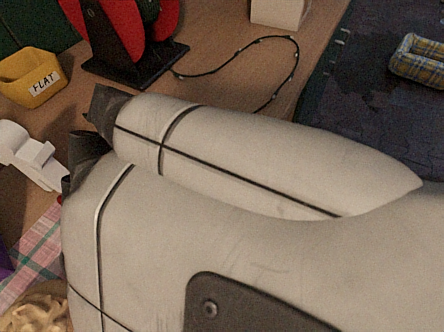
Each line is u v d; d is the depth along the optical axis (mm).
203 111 50
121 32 423
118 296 51
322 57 733
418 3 2703
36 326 203
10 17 462
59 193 345
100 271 52
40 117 437
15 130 272
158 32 516
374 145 1544
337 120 1680
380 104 1764
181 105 52
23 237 306
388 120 1670
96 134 101
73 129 417
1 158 290
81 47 573
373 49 2187
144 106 52
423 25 2416
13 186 353
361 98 1807
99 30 432
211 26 618
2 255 280
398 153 1503
